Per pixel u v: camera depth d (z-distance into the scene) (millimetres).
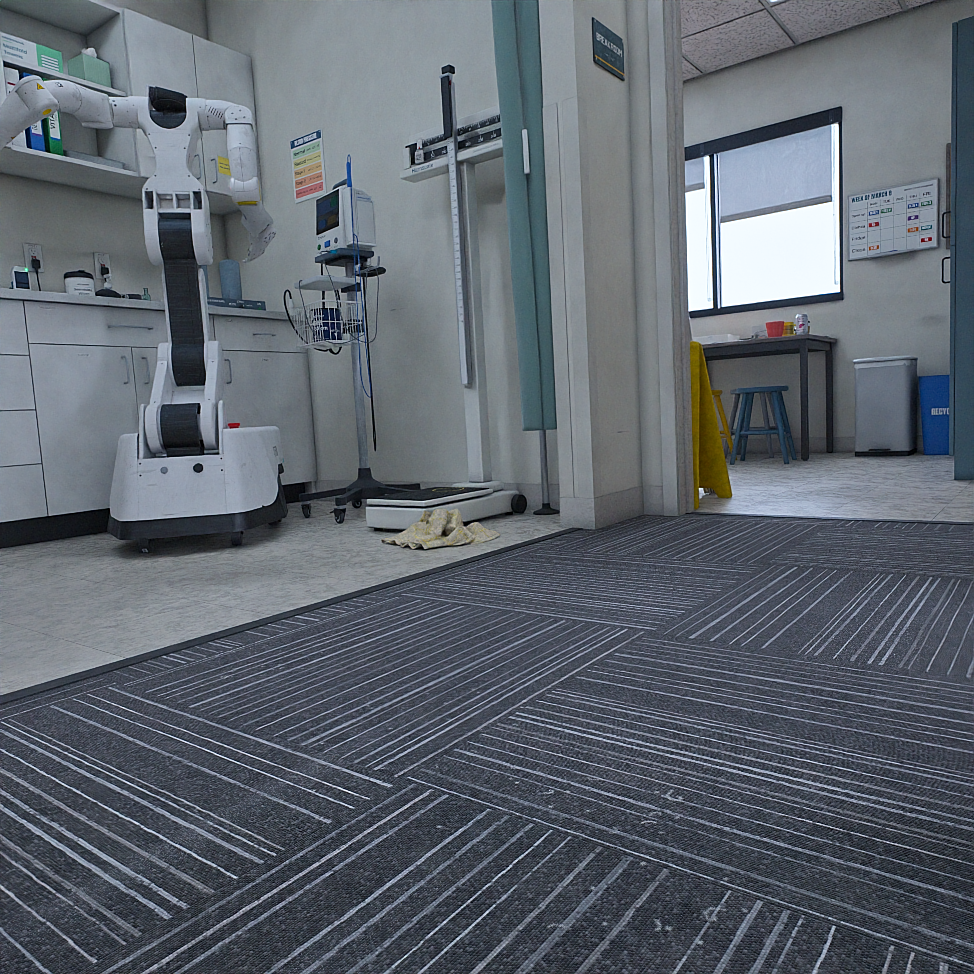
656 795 769
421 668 1192
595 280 2419
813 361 5061
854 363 4608
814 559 1825
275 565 2116
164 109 2652
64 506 2814
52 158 3007
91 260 3435
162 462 2383
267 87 3651
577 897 616
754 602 1471
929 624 1276
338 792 810
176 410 2415
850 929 562
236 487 2417
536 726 951
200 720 1029
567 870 652
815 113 4864
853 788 762
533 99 2380
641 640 1273
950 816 703
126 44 3223
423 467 3330
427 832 723
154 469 2374
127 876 678
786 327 4684
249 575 1996
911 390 4497
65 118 3326
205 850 713
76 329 2836
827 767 807
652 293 2607
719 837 689
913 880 614
